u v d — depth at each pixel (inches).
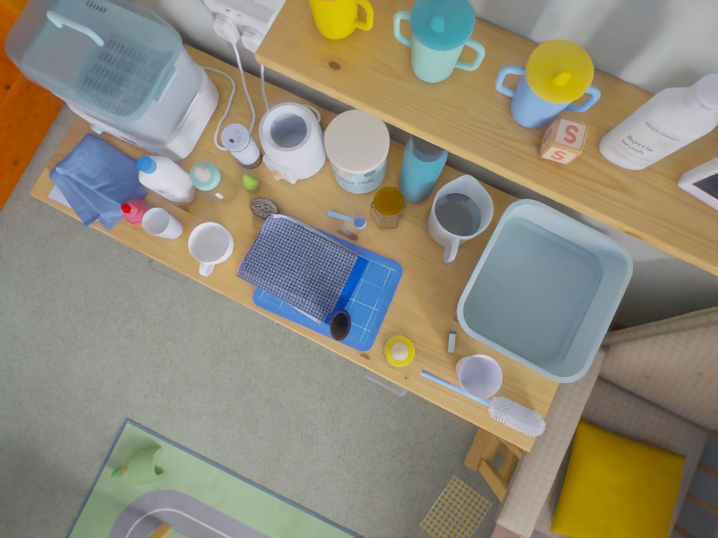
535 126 20.84
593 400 52.16
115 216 38.23
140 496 66.79
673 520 50.30
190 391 69.20
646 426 51.56
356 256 36.65
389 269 37.47
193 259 37.98
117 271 72.25
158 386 69.39
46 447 68.23
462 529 65.61
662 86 20.74
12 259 72.81
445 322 36.87
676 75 19.78
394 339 32.19
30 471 67.72
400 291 37.32
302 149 33.94
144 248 38.19
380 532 65.73
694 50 18.20
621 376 49.26
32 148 74.33
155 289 71.71
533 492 42.80
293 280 36.93
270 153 34.17
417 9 18.32
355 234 38.11
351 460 67.32
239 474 67.24
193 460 67.47
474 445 65.80
